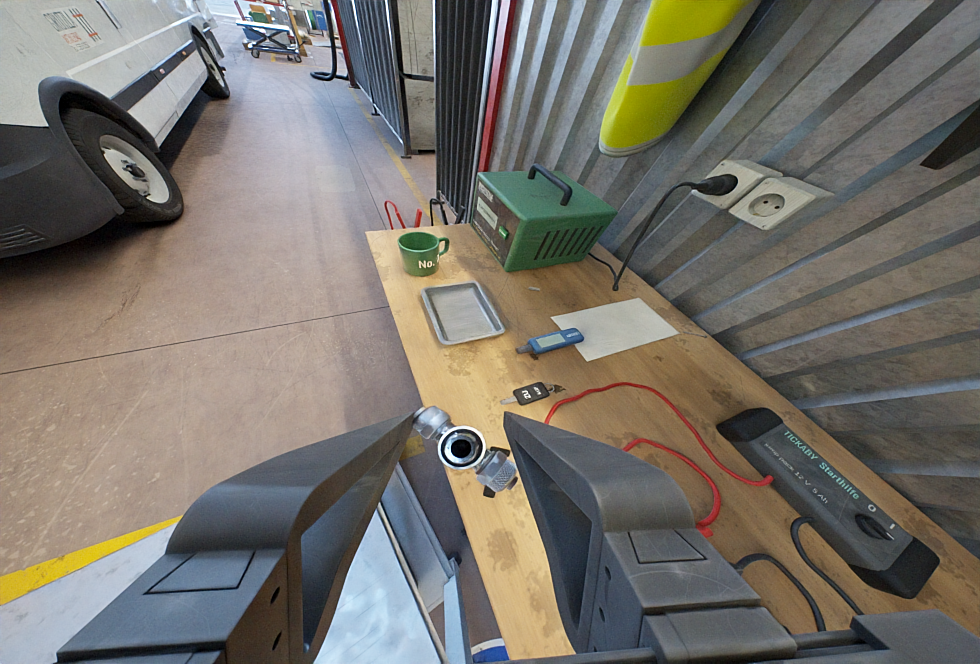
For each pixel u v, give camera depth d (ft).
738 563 1.026
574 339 1.631
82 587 1.132
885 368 1.301
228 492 0.169
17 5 3.885
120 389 3.555
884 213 1.172
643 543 0.165
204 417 3.462
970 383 1.093
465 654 1.447
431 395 1.354
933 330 1.119
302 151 9.248
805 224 1.385
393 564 1.297
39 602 1.093
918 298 1.150
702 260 1.827
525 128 3.080
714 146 1.629
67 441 3.118
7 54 3.544
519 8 2.675
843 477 1.219
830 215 1.309
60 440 3.116
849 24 1.111
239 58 17.617
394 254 2.062
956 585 1.101
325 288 5.200
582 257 2.212
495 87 3.312
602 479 0.193
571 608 0.208
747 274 1.675
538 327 1.751
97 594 1.125
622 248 2.448
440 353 1.525
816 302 1.442
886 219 1.151
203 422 3.423
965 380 1.109
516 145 3.310
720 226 1.725
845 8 1.108
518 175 2.001
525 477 0.314
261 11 26.915
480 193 1.999
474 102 4.373
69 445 3.096
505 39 2.914
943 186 1.027
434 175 9.316
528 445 0.308
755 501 1.216
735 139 1.534
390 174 8.925
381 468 0.306
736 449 1.353
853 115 1.167
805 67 1.242
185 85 8.159
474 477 1.138
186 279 4.915
